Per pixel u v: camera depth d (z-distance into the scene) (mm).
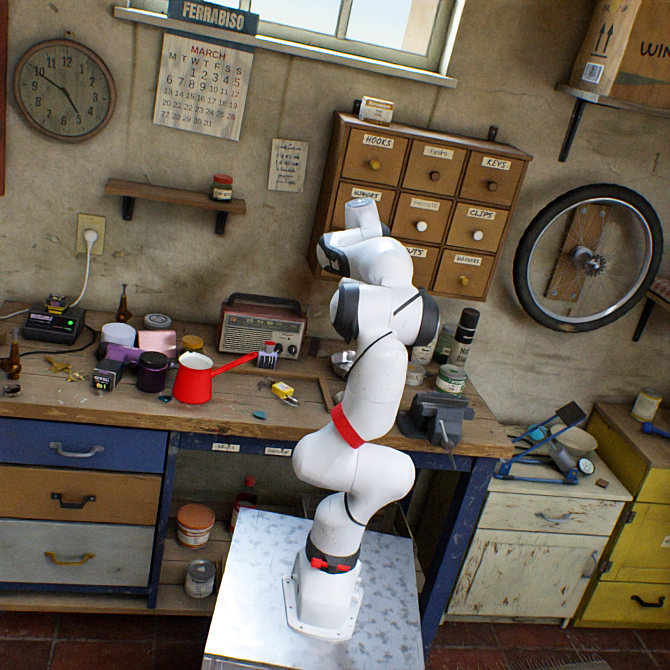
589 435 2725
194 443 1949
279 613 1597
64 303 2072
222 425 1887
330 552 1584
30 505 1922
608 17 2047
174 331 2128
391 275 1477
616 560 2619
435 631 2406
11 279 2233
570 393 2766
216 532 2530
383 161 2072
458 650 2547
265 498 2754
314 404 2056
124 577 2078
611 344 2697
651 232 2391
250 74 2084
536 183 2370
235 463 2663
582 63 2149
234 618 1559
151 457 1917
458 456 2112
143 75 2040
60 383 1882
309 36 2152
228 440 1931
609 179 2405
